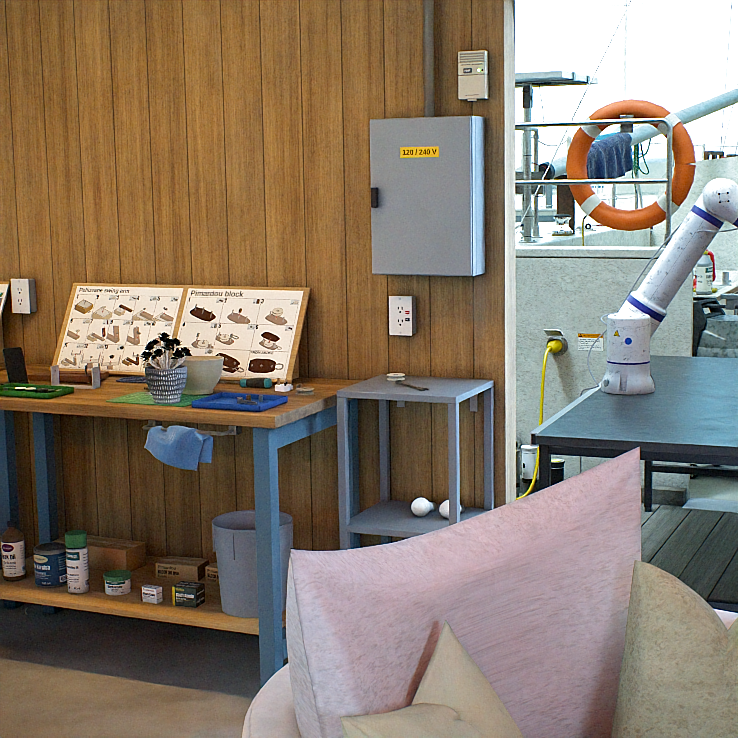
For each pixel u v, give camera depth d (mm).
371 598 1964
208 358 4084
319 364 4297
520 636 2278
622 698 2282
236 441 4463
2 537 4338
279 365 4176
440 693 2003
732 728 2201
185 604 4060
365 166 4138
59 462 4773
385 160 3978
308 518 4391
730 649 2230
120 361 4409
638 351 4936
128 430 4633
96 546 4447
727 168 8786
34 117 4613
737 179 8755
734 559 5274
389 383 4025
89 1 4460
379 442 4219
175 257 4461
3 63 4635
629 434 4208
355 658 1897
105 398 3970
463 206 3898
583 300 6272
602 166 7622
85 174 4560
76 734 3734
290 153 4236
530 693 2309
